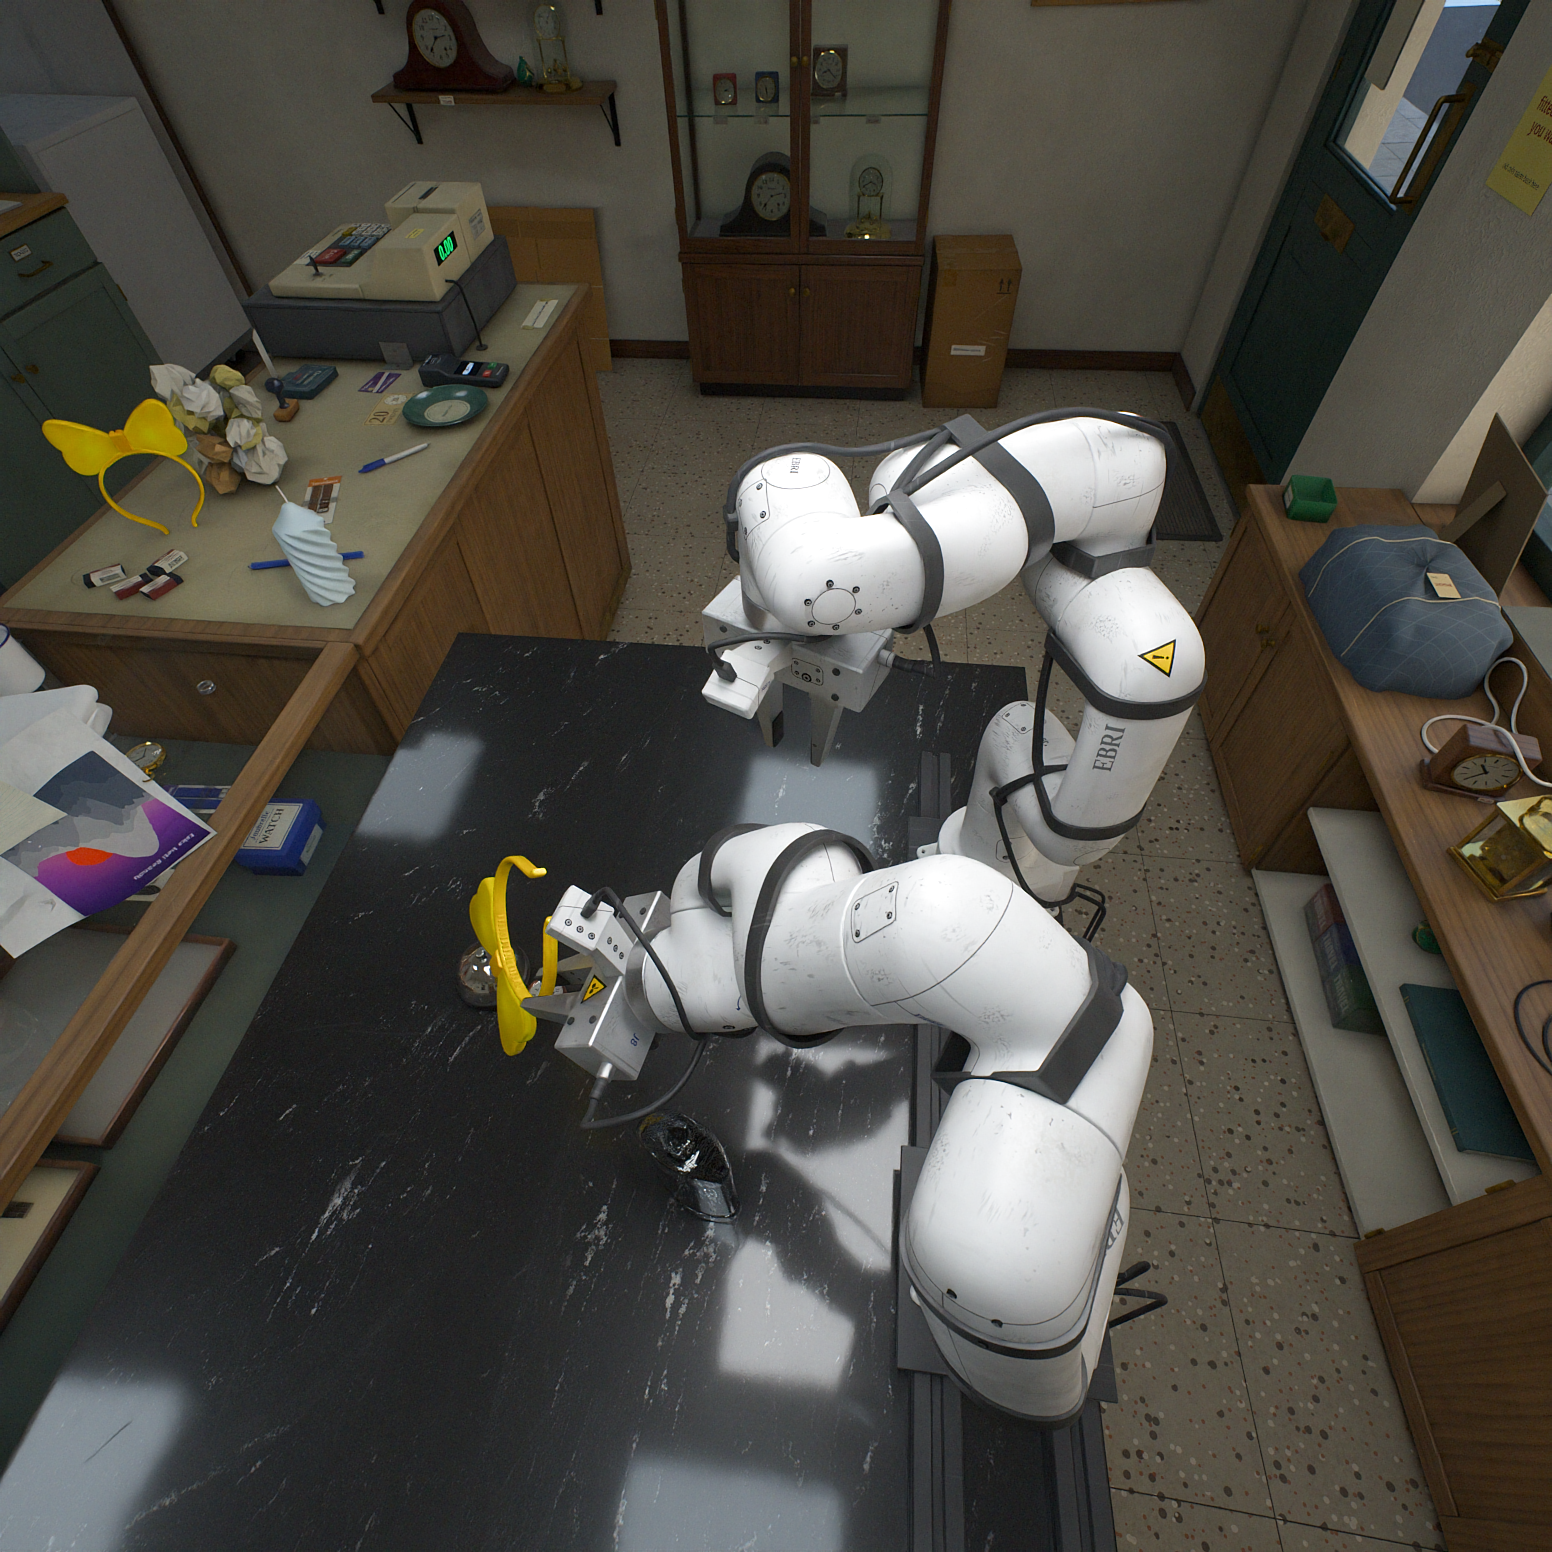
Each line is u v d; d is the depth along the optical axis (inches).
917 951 14.63
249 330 149.37
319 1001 38.16
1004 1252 13.18
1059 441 21.16
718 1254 31.28
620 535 99.05
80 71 125.66
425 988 38.42
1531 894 50.26
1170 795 84.34
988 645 99.03
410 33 112.86
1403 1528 50.22
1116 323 135.94
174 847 38.71
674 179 114.73
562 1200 32.60
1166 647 21.70
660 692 50.14
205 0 118.91
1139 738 23.40
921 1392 27.25
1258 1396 53.98
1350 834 65.34
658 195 129.58
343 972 39.04
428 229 66.29
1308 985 67.57
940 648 98.93
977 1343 14.01
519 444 69.44
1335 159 97.00
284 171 133.62
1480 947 48.62
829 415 134.45
